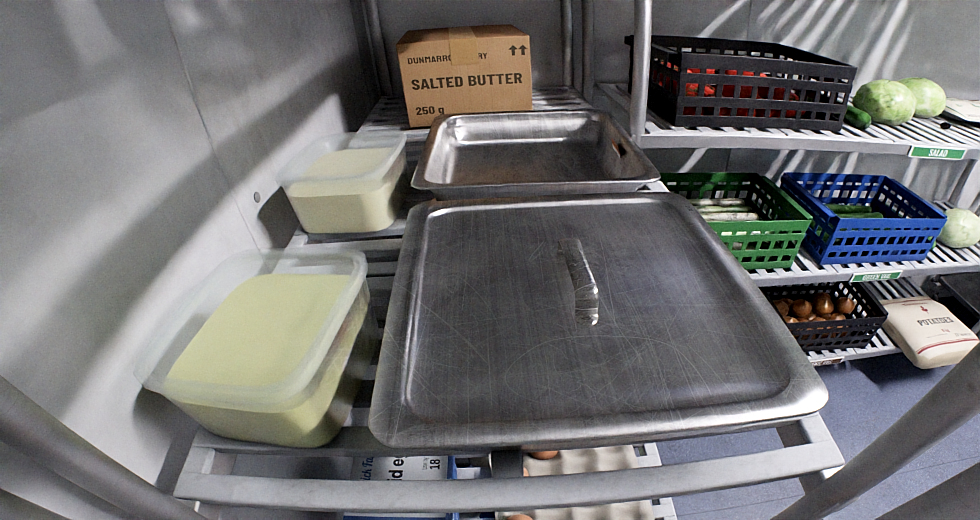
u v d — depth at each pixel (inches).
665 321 13.60
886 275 44.27
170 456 14.23
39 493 8.73
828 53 44.21
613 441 12.09
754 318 13.26
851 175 49.65
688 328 13.29
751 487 49.24
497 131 31.40
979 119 36.63
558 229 18.11
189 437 15.60
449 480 12.10
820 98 35.43
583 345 13.02
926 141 33.25
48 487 9.02
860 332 56.95
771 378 11.47
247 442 13.24
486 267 16.30
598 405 11.29
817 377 11.06
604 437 10.30
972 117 36.86
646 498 11.46
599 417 10.76
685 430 10.31
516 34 32.08
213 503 11.71
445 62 32.49
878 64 44.54
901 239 43.91
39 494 8.72
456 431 10.66
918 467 47.10
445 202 19.99
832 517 43.94
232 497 11.60
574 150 30.53
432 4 41.78
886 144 33.23
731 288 14.55
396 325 13.80
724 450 54.18
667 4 41.56
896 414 54.50
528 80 33.88
